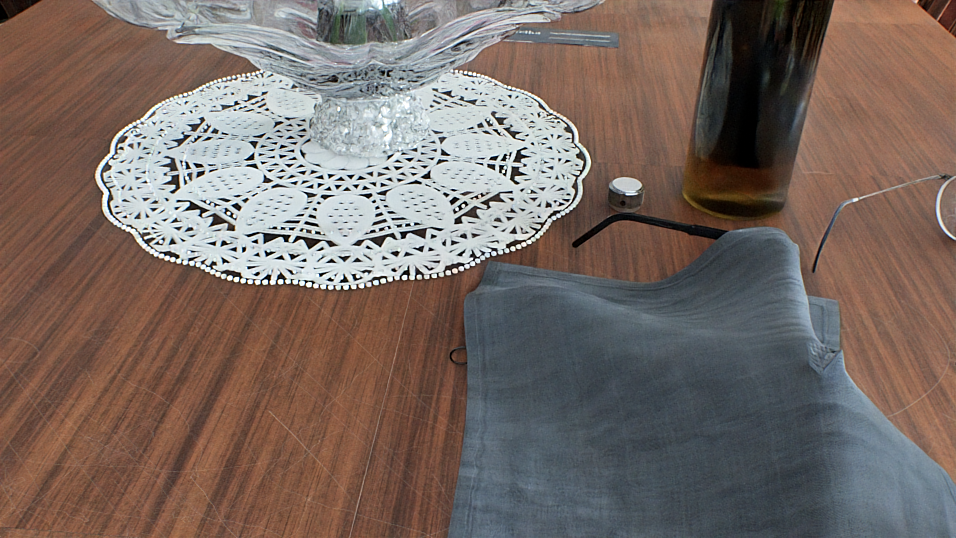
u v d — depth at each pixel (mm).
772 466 357
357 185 636
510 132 716
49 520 378
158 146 685
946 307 516
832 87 805
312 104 757
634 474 393
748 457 365
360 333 490
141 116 735
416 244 564
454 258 552
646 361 405
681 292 508
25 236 573
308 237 575
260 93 776
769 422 361
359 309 509
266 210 601
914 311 512
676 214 605
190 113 737
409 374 461
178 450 413
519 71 831
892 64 856
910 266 553
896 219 602
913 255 563
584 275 538
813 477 341
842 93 793
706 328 421
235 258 553
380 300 516
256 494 391
